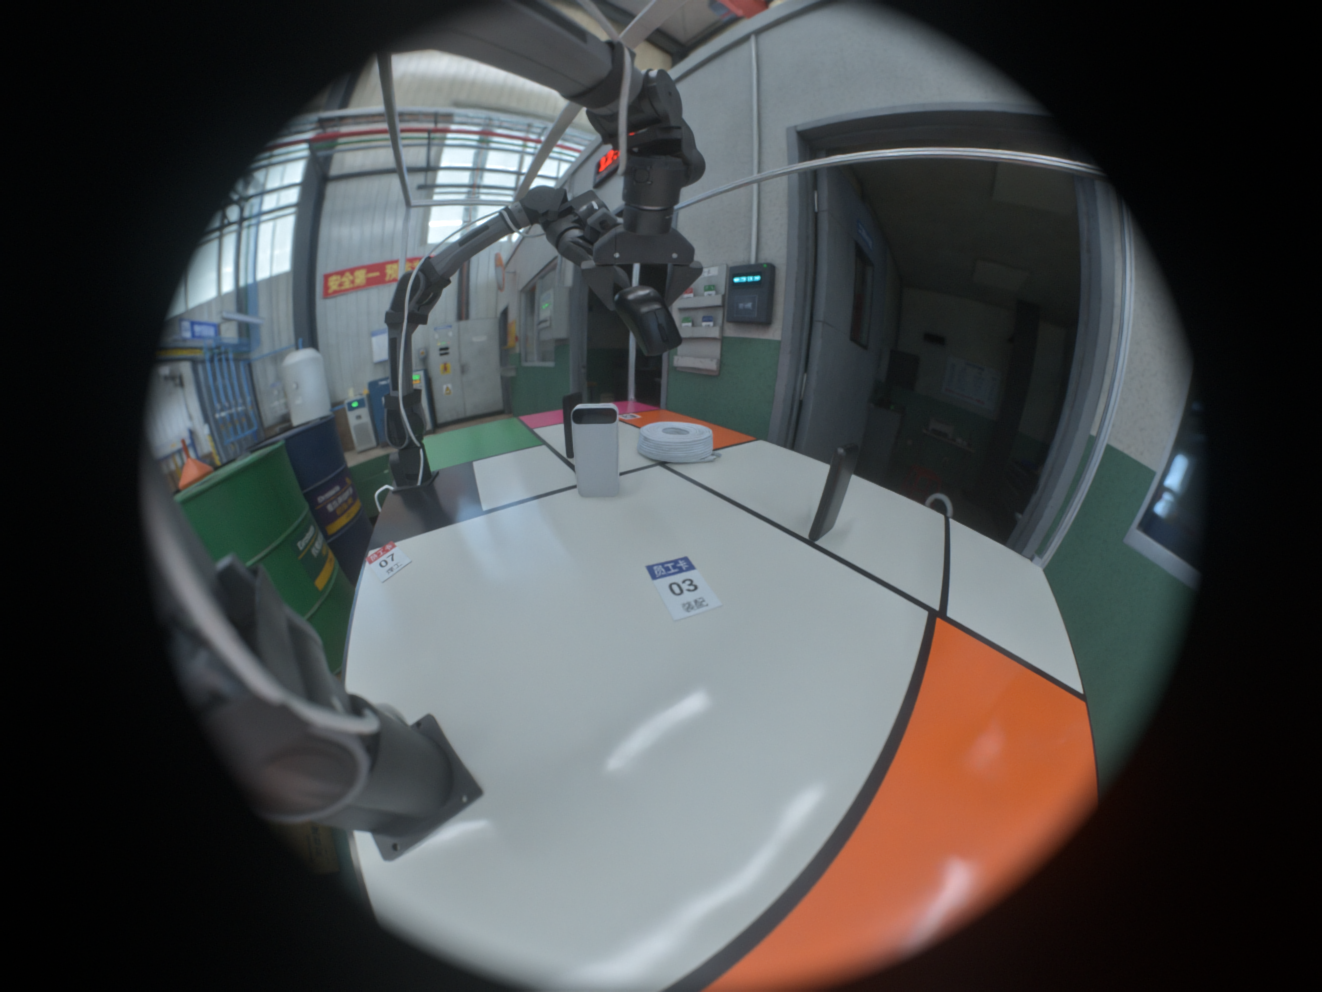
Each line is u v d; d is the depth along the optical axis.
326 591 0.501
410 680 0.139
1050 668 0.097
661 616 0.257
